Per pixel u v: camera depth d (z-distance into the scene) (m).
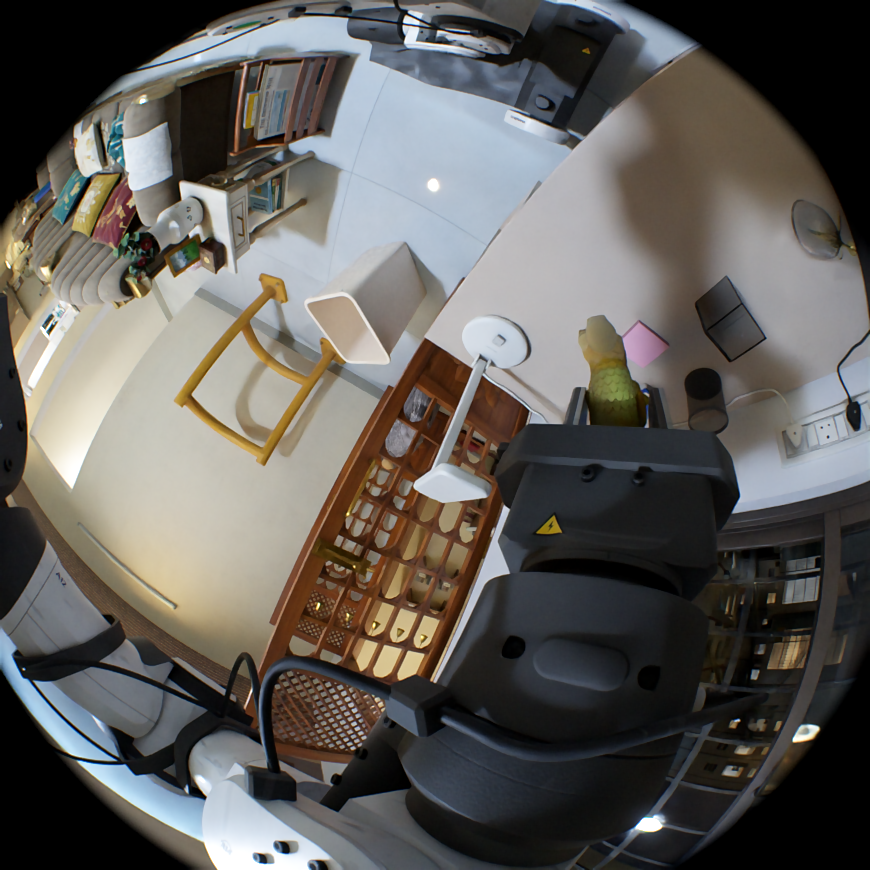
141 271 0.548
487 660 0.062
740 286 0.225
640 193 0.218
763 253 0.157
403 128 0.662
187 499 1.730
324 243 1.309
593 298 0.400
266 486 2.014
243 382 2.087
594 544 0.079
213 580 1.680
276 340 2.261
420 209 0.997
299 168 0.888
